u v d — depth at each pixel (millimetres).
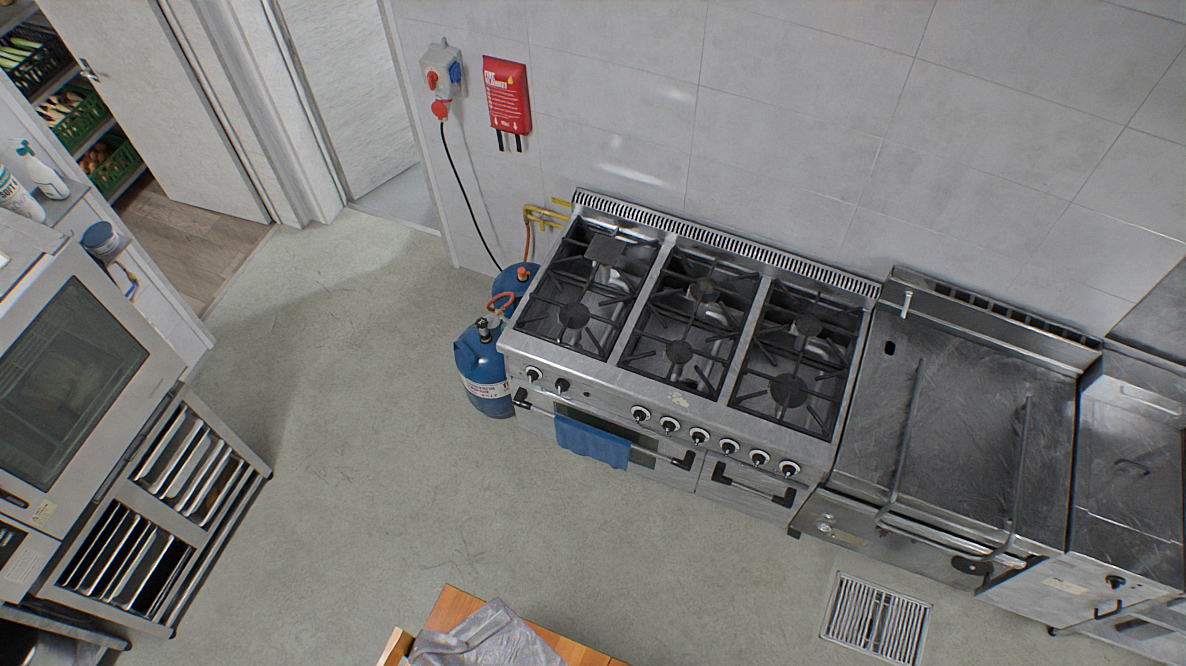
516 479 3116
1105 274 2072
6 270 1693
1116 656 2629
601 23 2137
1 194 2065
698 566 2903
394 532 2994
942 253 2318
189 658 2702
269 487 3101
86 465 2027
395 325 3546
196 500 2639
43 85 3312
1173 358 2201
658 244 2676
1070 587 2255
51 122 3577
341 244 3833
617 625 2784
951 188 2092
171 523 2545
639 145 2509
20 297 1653
